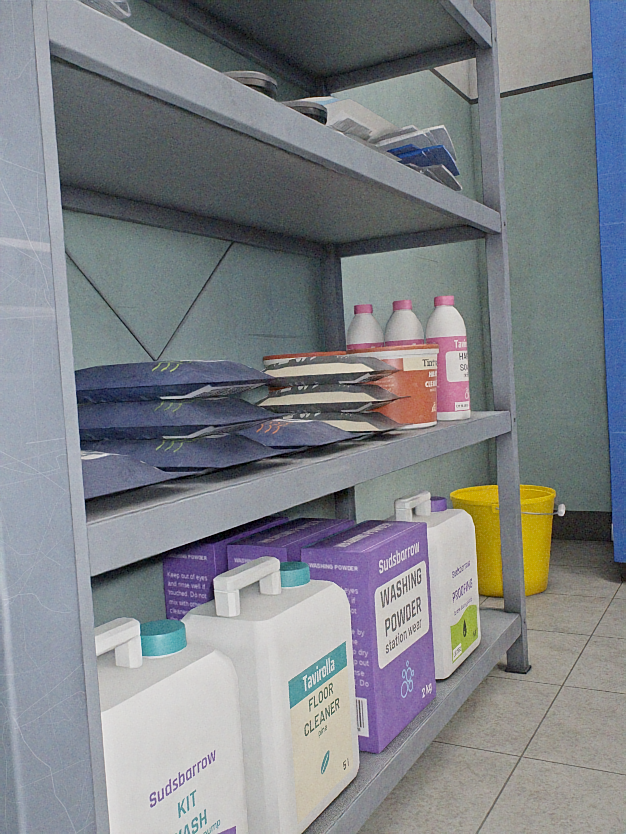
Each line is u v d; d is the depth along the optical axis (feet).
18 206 1.051
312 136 2.943
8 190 1.038
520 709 4.697
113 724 2.077
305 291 5.655
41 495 1.070
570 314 8.769
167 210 4.155
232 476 2.630
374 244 5.552
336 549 3.471
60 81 2.344
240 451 2.730
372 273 6.648
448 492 8.084
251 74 2.753
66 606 1.102
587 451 8.791
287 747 2.774
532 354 8.998
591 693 4.857
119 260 4.015
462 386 4.552
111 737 2.054
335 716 3.078
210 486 2.420
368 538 3.655
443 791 3.849
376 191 4.065
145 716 2.166
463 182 8.797
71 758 1.102
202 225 4.414
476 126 9.108
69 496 1.114
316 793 2.935
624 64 6.736
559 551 8.449
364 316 4.815
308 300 5.689
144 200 3.941
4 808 1.040
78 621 1.121
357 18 4.702
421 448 3.788
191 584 3.857
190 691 2.332
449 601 4.217
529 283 8.955
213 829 2.389
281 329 5.356
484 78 5.064
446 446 4.087
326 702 3.020
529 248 8.927
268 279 5.232
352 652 3.242
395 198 4.263
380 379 4.079
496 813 3.633
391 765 3.383
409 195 3.774
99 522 1.950
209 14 4.530
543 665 5.346
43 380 1.079
